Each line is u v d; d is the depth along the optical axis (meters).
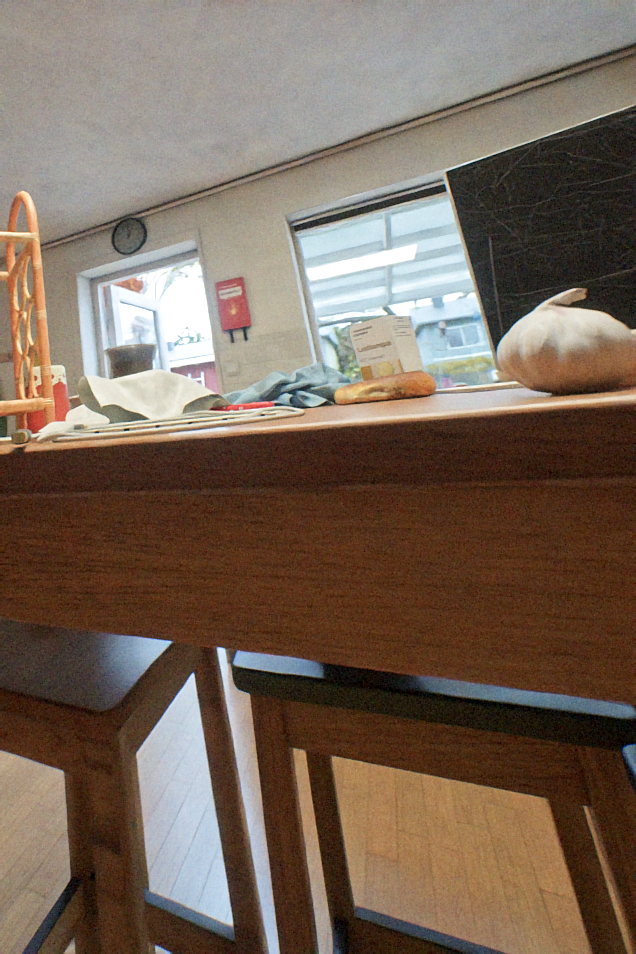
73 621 0.298
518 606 0.197
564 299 0.232
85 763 0.519
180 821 1.238
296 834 0.505
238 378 2.724
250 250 2.810
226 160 2.664
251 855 0.707
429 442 0.197
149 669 0.569
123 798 0.497
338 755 0.508
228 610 0.253
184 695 1.788
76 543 0.305
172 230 3.089
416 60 2.018
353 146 2.594
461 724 0.451
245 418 0.292
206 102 2.144
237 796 0.712
